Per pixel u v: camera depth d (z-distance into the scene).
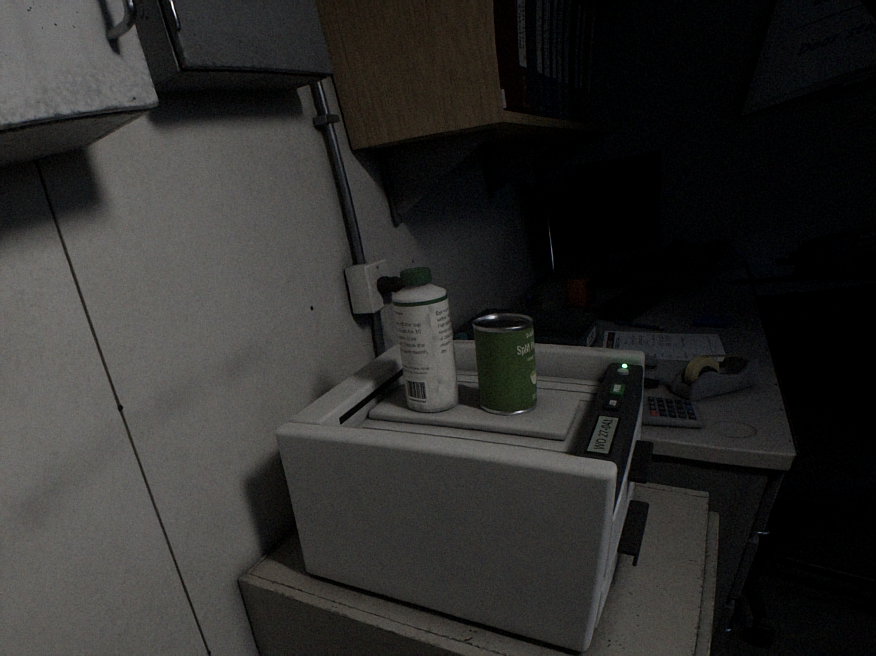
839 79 1.202
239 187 0.711
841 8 1.152
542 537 0.496
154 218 0.628
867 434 0.935
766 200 1.387
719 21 1.285
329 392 0.752
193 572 0.784
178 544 0.754
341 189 0.848
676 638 0.490
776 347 1.508
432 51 0.670
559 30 0.920
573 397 0.640
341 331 0.933
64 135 0.440
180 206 0.650
